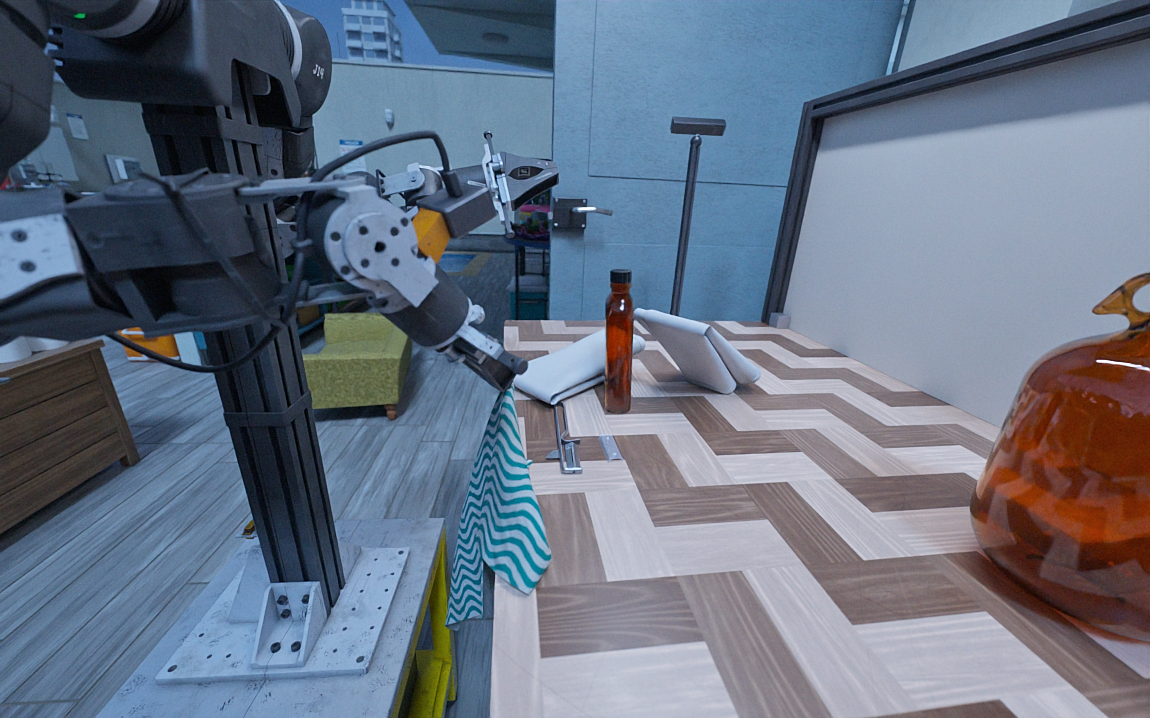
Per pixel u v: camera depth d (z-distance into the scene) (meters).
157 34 0.325
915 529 0.458
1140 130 0.531
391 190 0.597
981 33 1.111
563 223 1.359
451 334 0.342
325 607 0.585
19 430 1.321
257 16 0.393
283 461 0.503
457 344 0.361
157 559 1.277
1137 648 0.340
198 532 1.383
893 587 0.385
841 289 1.013
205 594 0.632
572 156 1.320
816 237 1.093
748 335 1.127
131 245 0.225
